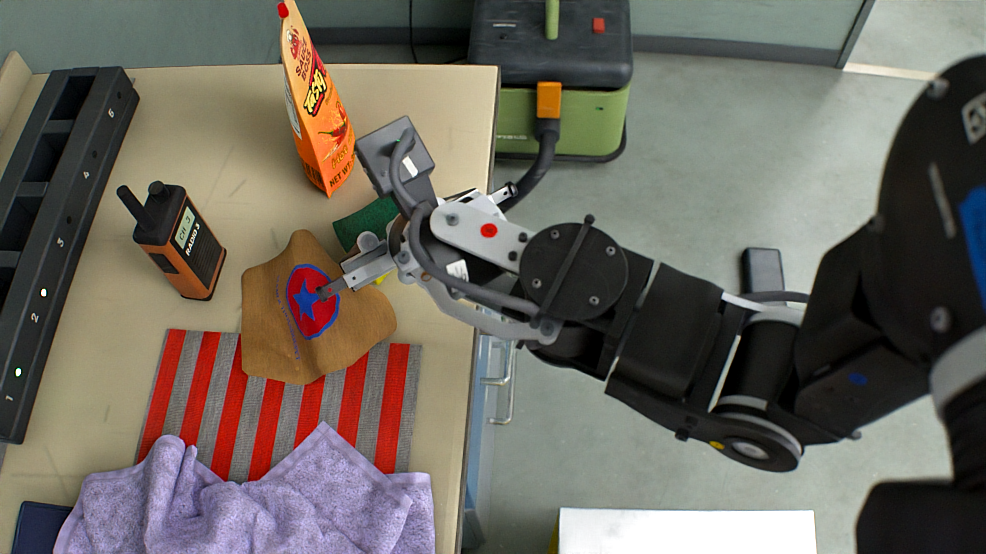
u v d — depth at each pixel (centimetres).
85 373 66.0
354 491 58.9
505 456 137.8
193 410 63.7
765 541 84.1
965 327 21.0
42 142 73.0
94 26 99.9
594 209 161.9
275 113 79.4
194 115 79.9
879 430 136.6
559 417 140.9
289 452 61.7
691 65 180.6
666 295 42.8
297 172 75.5
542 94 136.2
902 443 135.1
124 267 71.2
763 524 85.1
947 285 22.0
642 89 177.3
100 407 64.4
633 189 164.0
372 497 58.4
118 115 76.9
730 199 162.0
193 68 83.4
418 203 46.9
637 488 134.1
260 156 76.7
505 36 136.1
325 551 54.2
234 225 72.9
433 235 45.4
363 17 179.5
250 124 78.9
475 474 91.8
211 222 73.2
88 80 76.9
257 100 80.4
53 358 66.8
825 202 160.9
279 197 74.2
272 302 67.1
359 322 63.6
